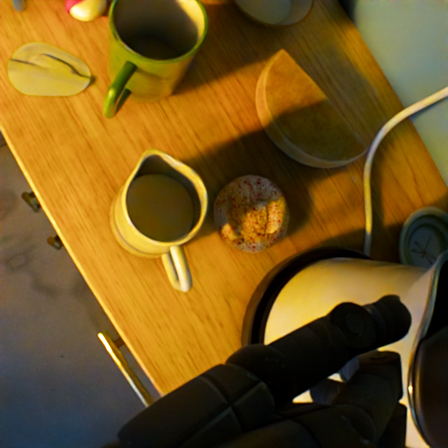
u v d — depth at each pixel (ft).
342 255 1.476
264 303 1.384
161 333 1.340
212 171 1.441
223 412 0.279
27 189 4.014
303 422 0.285
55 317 3.967
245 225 1.418
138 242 1.123
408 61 1.550
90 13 1.315
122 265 1.329
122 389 4.066
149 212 1.249
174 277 1.241
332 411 0.300
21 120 1.284
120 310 1.312
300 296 1.232
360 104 1.637
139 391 1.612
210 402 0.284
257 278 1.446
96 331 4.061
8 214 3.940
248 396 0.296
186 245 1.391
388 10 1.490
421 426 0.761
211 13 1.503
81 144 1.330
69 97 1.333
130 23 1.294
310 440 0.272
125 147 1.369
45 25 1.332
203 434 0.265
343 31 1.658
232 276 1.423
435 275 0.813
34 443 3.764
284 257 1.480
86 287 4.081
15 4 1.152
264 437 0.269
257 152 1.493
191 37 1.273
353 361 0.449
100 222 1.324
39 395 3.838
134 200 1.241
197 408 0.279
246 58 1.521
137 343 1.316
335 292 1.110
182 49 1.369
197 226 1.096
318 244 1.521
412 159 1.682
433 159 1.710
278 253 1.475
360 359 0.425
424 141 1.702
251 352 0.336
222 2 1.521
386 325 0.393
